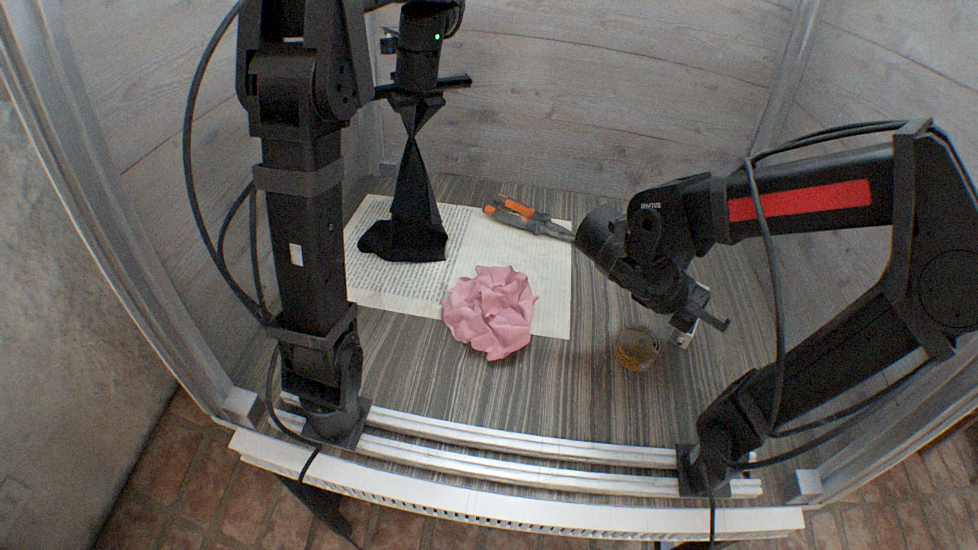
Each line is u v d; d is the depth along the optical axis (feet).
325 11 0.754
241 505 3.183
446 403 1.713
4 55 0.506
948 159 0.457
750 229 0.932
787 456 0.741
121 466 3.022
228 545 2.882
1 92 1.622
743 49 2.082
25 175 1.947
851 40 1.490
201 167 1.343
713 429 1.167
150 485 3.103
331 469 1.453
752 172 0.895
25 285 2.049
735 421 1.117
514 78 2.504
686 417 1.697
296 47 0.831
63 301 2.423
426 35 1.497
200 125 1.285
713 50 2.136
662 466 1.501
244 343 1.795
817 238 1.821
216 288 1.548
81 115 0.698
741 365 1.917
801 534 3.117
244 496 3.255
